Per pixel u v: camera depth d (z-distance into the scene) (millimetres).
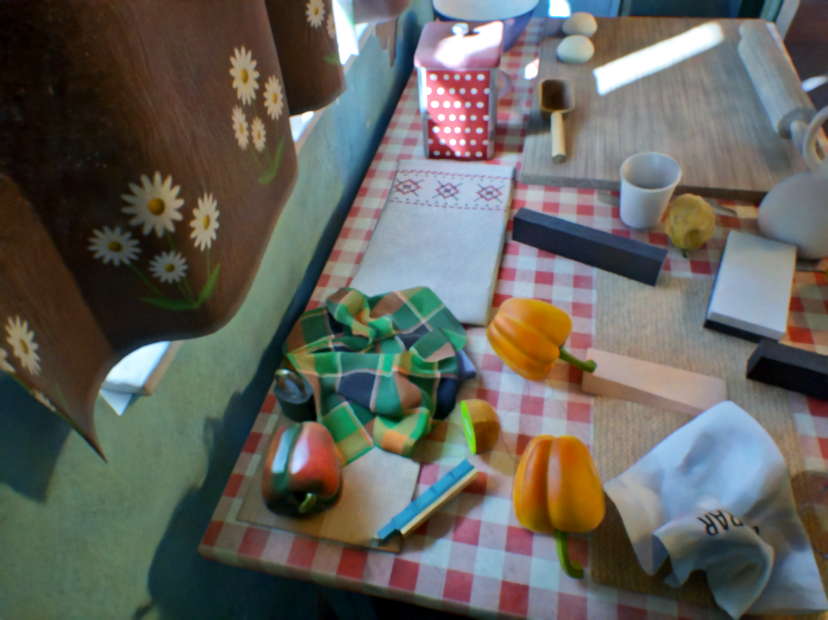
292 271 776
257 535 545
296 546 535
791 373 587
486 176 887
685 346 653
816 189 683
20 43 275
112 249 378
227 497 572
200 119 389
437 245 791
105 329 419
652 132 914
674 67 1050
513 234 786
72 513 427
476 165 912
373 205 870
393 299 708
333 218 908
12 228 329
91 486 443
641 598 486
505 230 800
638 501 509
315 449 519
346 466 581
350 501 556
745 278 674
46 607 412
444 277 748
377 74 1048
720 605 454
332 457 528
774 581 472
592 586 495
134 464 493
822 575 485
